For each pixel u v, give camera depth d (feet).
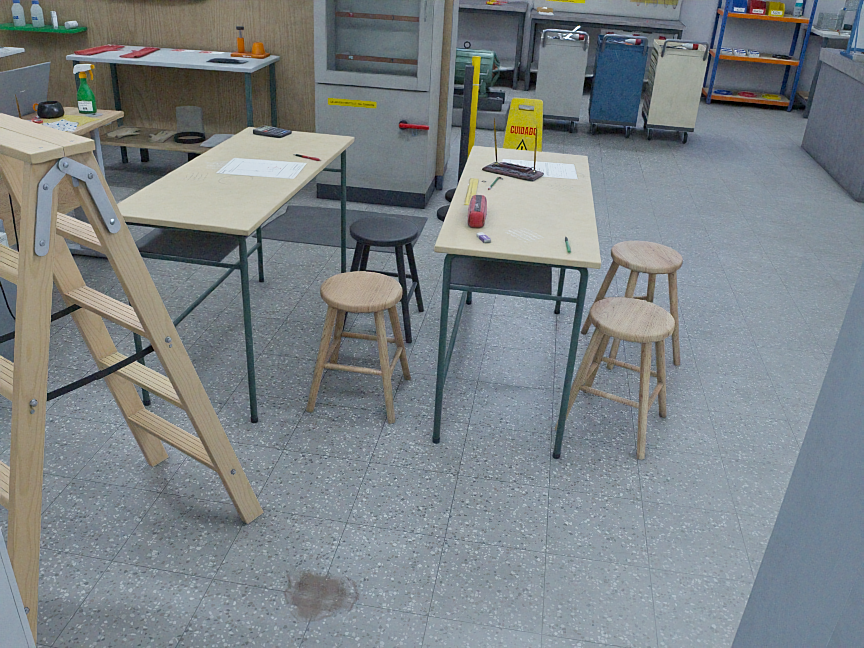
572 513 7.934
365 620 6.598
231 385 9.742
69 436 8.643
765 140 22.931
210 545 7.282
